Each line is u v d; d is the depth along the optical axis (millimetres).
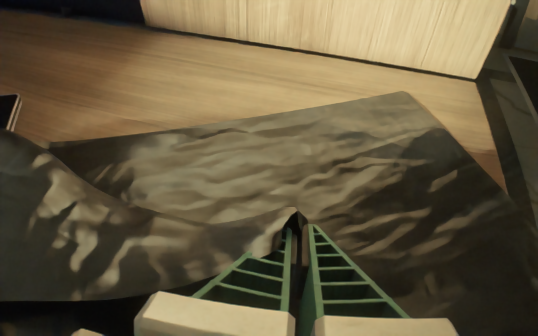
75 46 331
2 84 276
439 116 265
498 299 140
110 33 354
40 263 96
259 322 57
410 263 162
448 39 290
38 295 85
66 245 105
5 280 88
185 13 342
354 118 256
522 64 1790
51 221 115
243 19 331
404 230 180
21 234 106
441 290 148
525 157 1207
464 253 165
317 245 110
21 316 89
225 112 262
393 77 308
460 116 266
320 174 212
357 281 89
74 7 1973
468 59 297
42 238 106
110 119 249
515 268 154
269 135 240
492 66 1763
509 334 123
